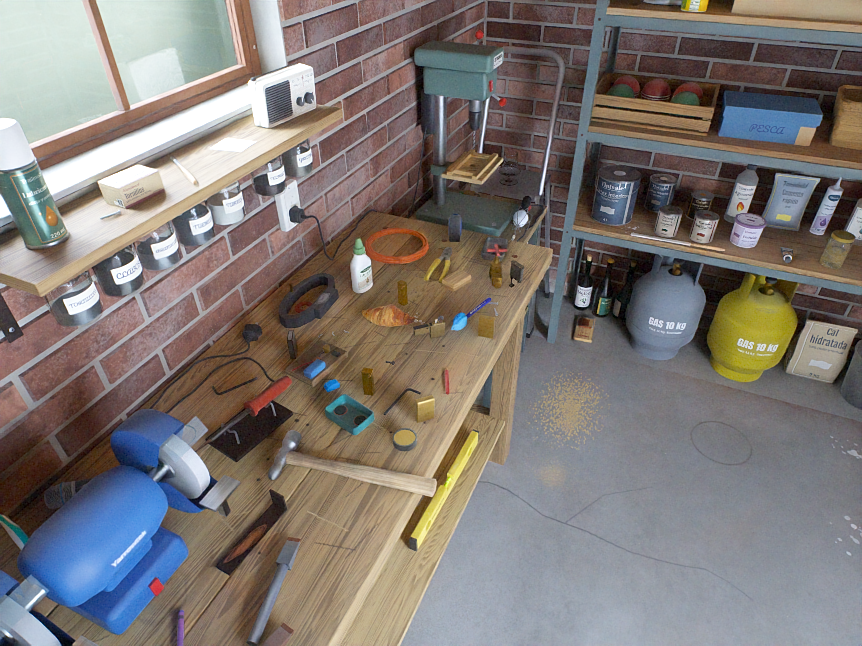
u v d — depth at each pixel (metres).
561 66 2.249
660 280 2.466
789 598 1.788
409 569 1.615
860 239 2.200
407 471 1.090
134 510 0.842
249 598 0.904
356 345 1.377
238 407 1.223
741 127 1.984
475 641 1.697
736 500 2.063
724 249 2.185
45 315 0.987
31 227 0.829
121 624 0.848
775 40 2.072
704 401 2.442
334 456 1.119
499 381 1.947
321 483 1.071
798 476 2.141
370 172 1.888
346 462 1.084
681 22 1.818
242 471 1.094
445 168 2.113
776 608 1.764
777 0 1.730
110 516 0.819
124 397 1.186
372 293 1.544
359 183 1.831
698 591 1.807
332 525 1.002
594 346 2.726
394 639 1.470
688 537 1.952
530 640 1.698
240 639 0.856
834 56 2.027
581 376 2.568
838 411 2.392
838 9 1.685
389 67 1.820
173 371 1.304
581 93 2.444
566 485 2.119
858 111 1.848
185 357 1.318
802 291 2.528
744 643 1.686
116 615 0.836
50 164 1.013
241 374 1.302
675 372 2.583
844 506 2.040
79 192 0.994
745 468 2.171
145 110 1.163
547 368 2.610
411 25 1.878
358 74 1.672
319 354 1.329
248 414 1.191
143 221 0.915
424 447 1.135
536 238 2.339
